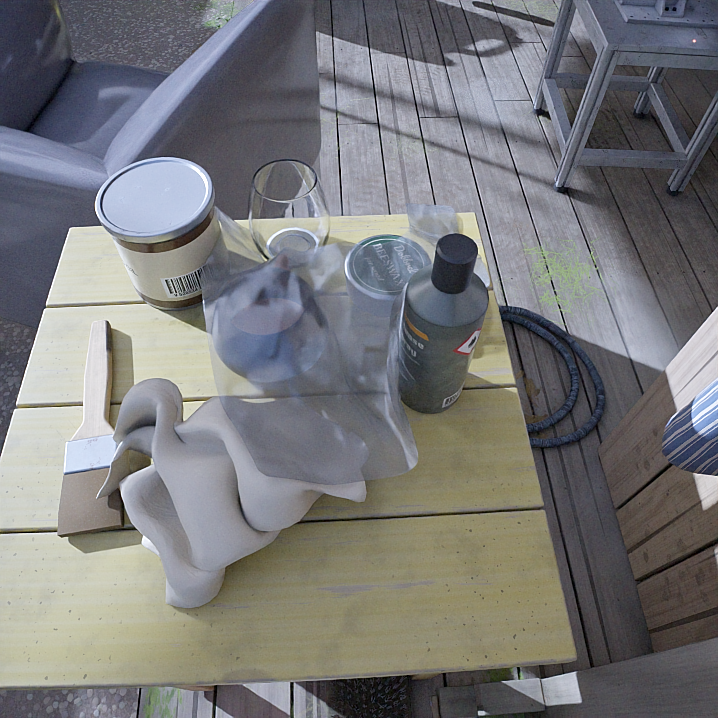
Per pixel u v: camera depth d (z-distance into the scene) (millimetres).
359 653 437
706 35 1398
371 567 473
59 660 431
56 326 605
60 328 603
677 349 1442
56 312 615
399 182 1776
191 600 435
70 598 456
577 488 1240
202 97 814
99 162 748
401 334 489
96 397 543
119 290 632
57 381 568
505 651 438
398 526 492
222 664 432
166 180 563
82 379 569
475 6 2408
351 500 504
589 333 1468
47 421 543
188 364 580
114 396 559
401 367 517
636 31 1398
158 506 477
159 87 849
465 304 432
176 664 431
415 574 470
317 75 1218
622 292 1543
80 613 450
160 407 468
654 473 1013
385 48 2209
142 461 522
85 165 717
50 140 786
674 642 956
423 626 448
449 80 2100
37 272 883
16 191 737
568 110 1997
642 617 1095
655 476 1017
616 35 1384
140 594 459
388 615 453
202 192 553
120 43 2229
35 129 1151
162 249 540
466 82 2083
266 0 948
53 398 557
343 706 986
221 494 436
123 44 2224
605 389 1377
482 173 1803
